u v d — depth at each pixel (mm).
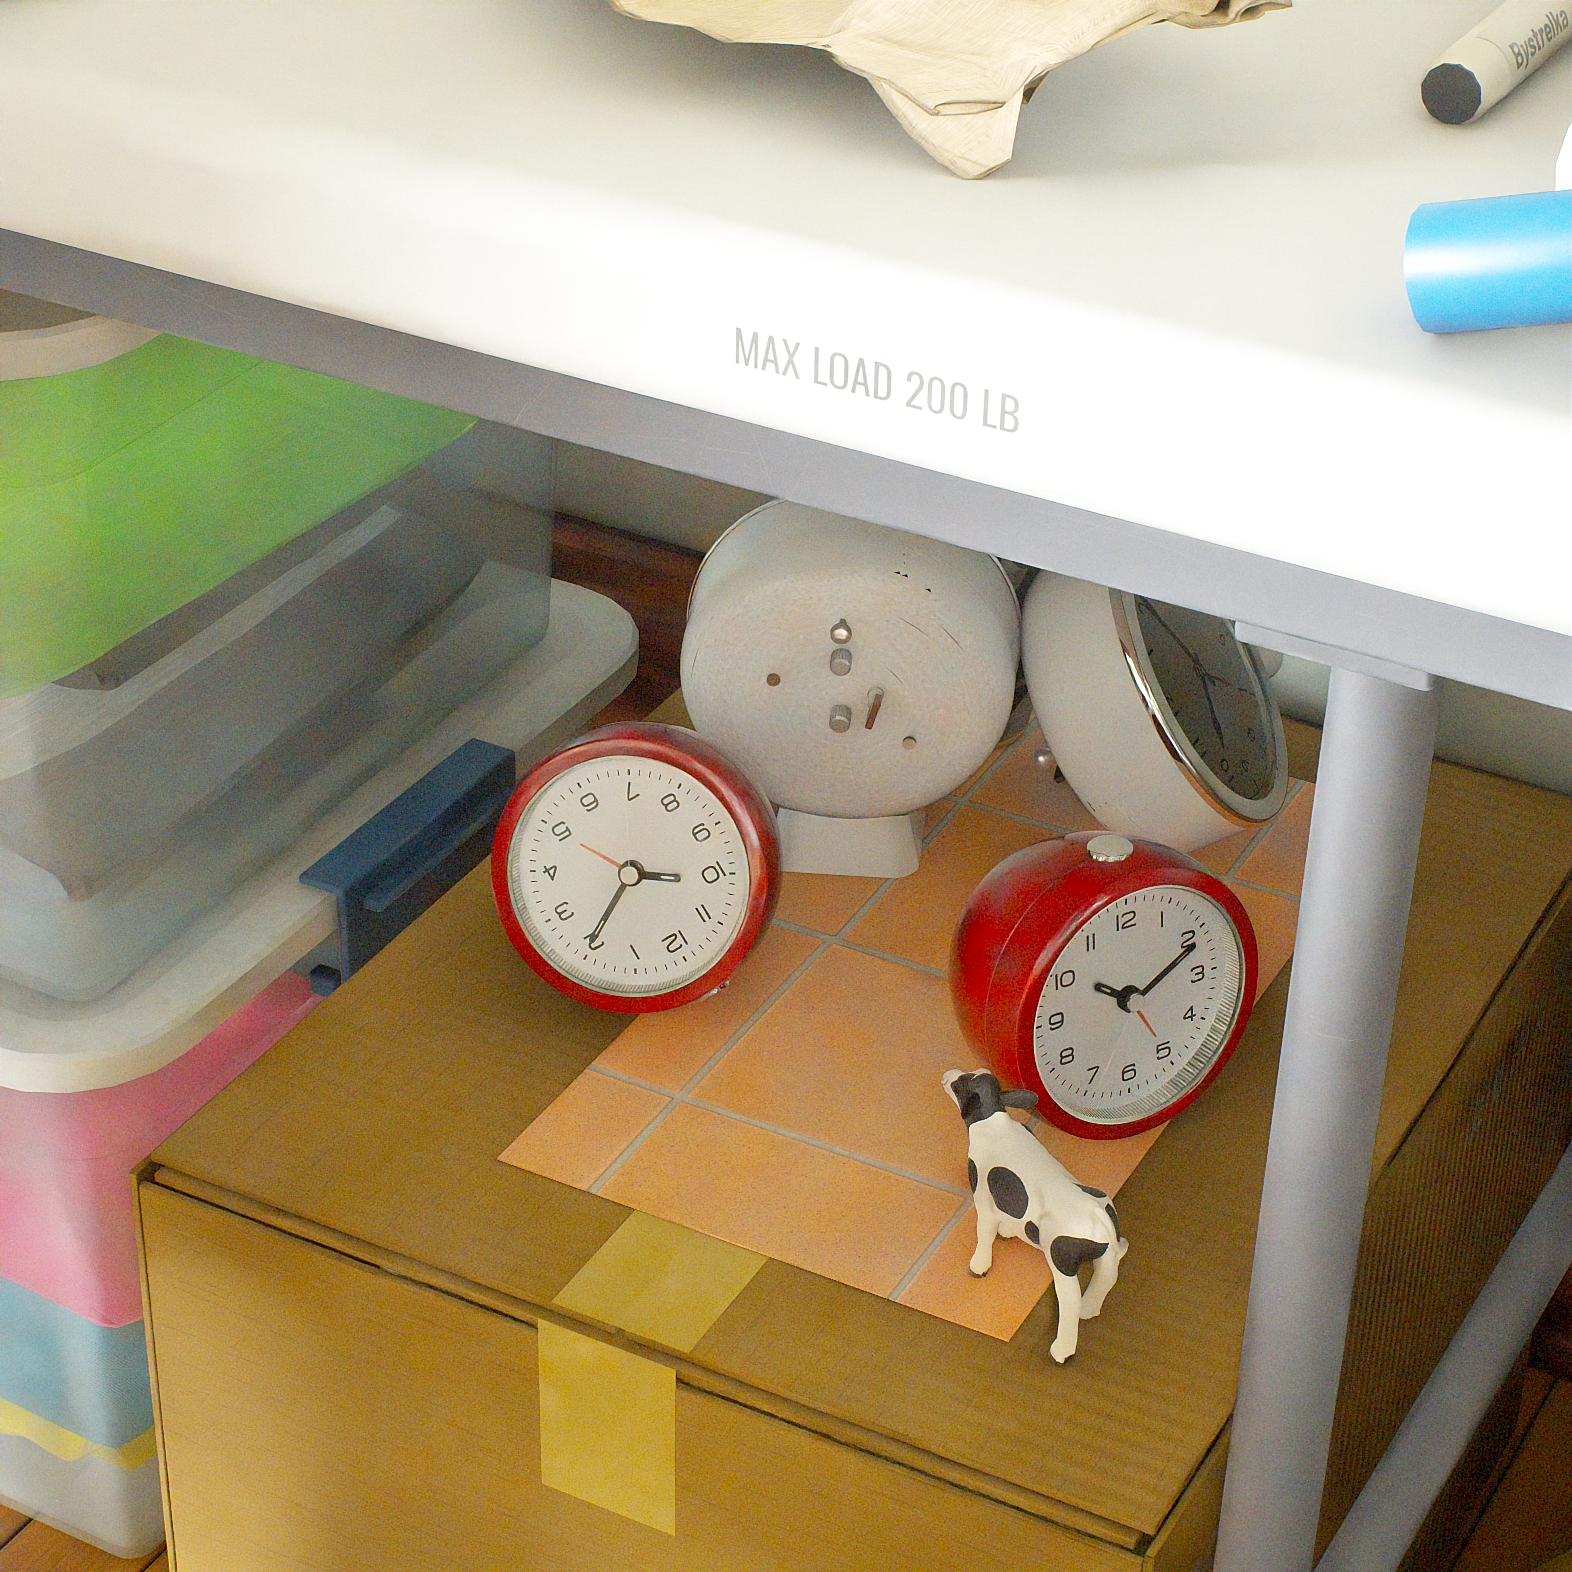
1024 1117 1136
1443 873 1269
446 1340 1075
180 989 1253
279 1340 1114
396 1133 1125
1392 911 770
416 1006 1186
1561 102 747
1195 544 690
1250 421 633
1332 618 682
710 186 697
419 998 1190
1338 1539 985
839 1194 1100
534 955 1165
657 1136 1124
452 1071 1154
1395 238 680
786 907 1240
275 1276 1100
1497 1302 1070
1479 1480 1430
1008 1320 1050
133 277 799
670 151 713
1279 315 648
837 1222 1088
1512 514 615
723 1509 1049
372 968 1204
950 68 702
